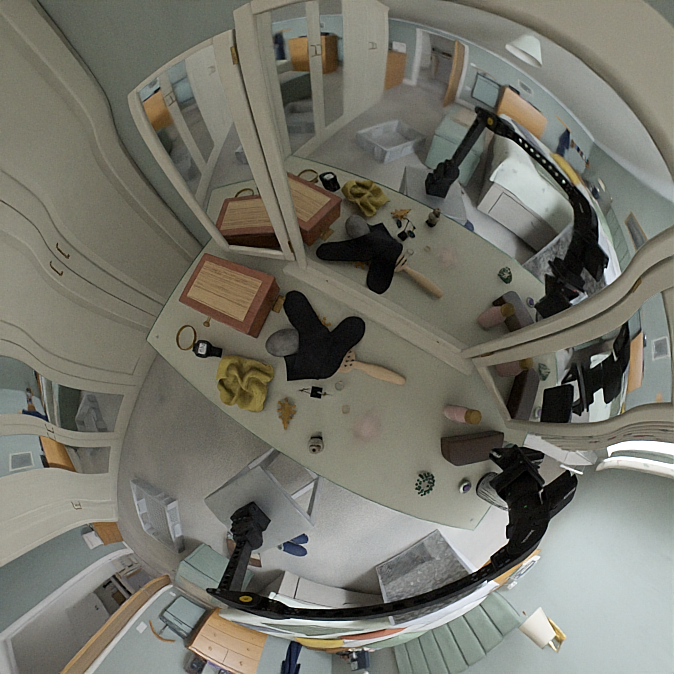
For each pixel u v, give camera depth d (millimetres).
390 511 1044
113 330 847
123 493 965
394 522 1020
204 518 1007
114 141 321
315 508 703
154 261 959
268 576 875
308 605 507
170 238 995
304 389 476
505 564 64
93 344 722
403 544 966
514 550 79
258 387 497
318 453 442
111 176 457
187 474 1094
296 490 1091
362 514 1044
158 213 833
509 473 236
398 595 511
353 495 1080
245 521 484
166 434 1160
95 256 588
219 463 1125
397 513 1037
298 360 515
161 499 1011
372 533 1003
